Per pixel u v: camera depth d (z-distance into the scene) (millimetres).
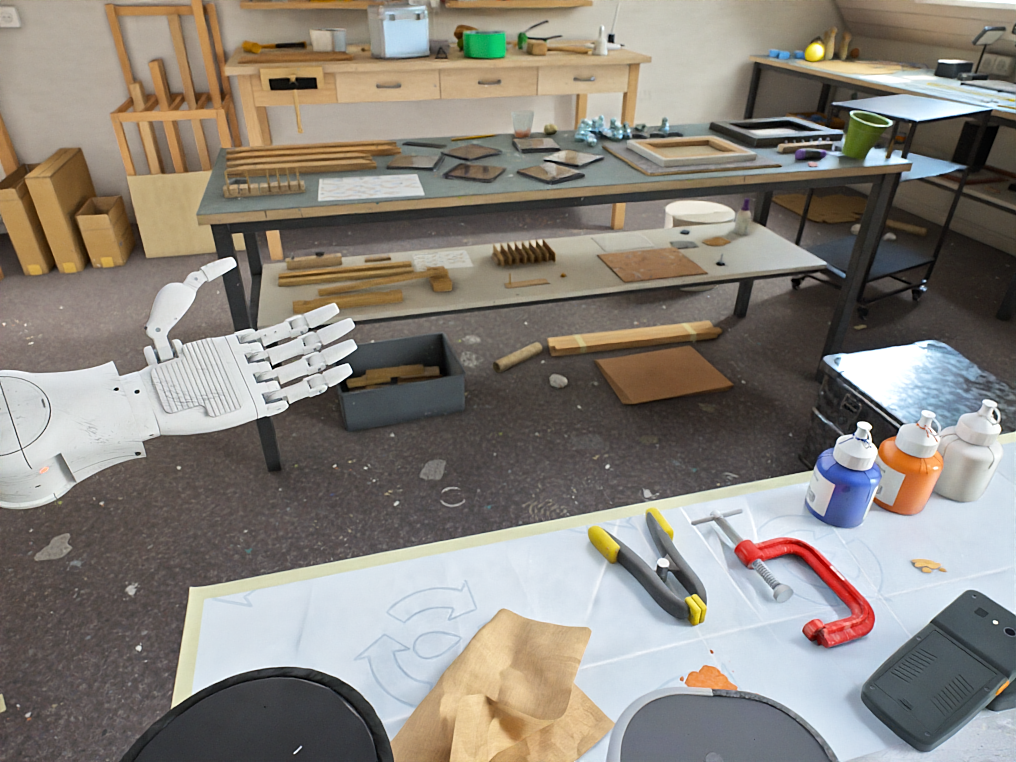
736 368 2521
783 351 2634
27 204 3088
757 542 785
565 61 3212
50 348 2608
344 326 605
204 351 556
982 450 813
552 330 2767
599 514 819
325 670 641
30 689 1398
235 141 3708
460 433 2163
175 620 1546
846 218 3972
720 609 705
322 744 348
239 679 381
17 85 3358
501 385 2408
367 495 1910
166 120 3506
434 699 586
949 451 829
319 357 595
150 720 1344
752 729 353
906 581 738
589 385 2412
